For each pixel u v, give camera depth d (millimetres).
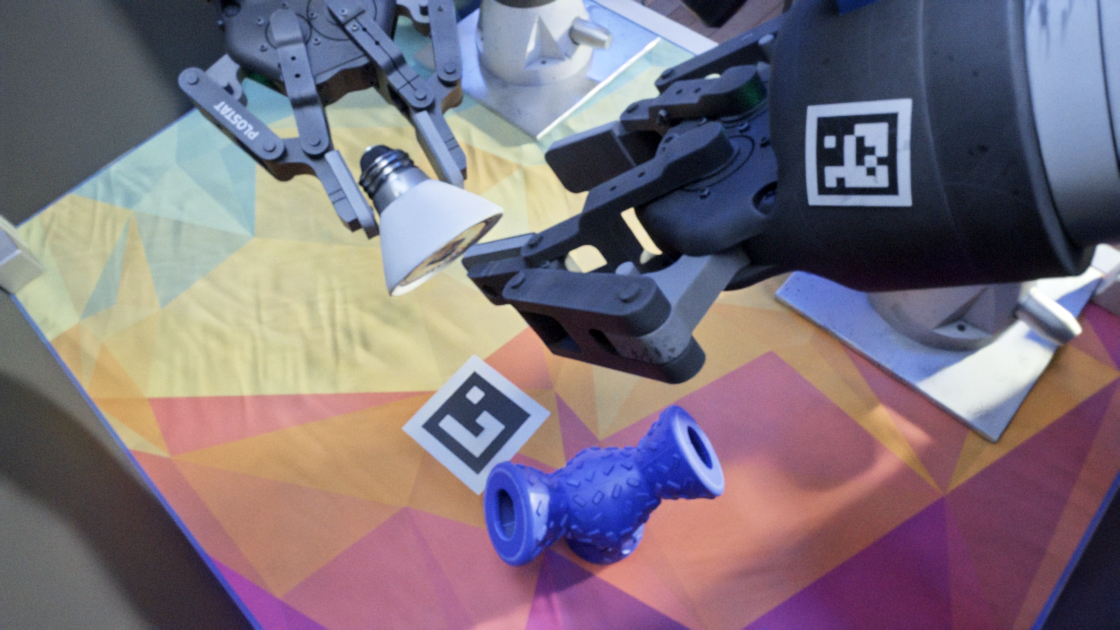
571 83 724
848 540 484
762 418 534
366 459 538
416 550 500
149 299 629
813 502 499
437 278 620
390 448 541
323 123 302
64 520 359
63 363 601
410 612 479
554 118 700
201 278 638
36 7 590
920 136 122
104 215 685
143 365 594
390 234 286
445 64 313
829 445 520
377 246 643
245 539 512
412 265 275
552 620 471
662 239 177
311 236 654
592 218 188
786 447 521
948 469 504
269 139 297
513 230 642
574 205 652
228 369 587
